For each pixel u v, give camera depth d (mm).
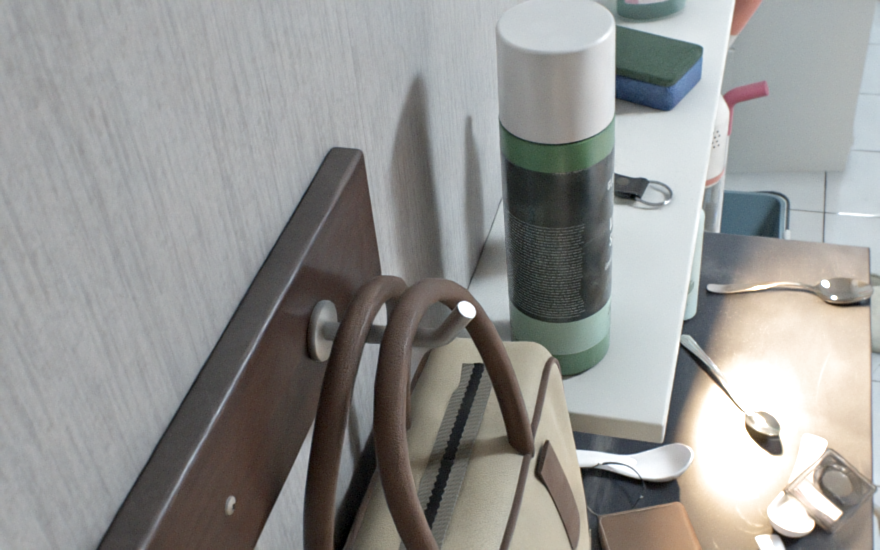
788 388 1281
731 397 1279
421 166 651
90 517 345
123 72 335
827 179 3024
